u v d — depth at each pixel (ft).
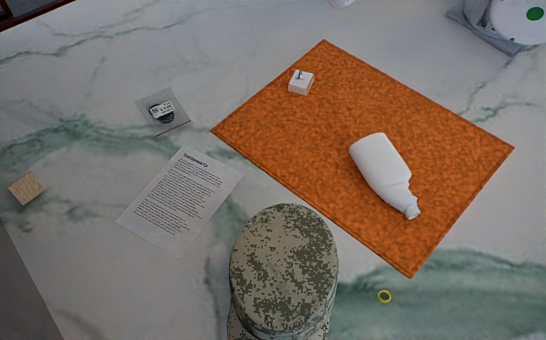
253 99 3.517
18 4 8.873
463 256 2.820
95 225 2.967
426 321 2.610
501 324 2.596
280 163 3.194
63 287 2.746
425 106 3.457
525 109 3.446
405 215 2.962
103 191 3.105
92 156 3.263
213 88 3.602
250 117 3.421
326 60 3.734
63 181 3.152
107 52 3.837
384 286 2.724
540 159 3.200
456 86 3.581
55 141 3.339
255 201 3.048
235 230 2.935
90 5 4.172
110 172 3.187
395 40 3.872
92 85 3.636
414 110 3.437
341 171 3.151
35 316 2.301
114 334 2.593
